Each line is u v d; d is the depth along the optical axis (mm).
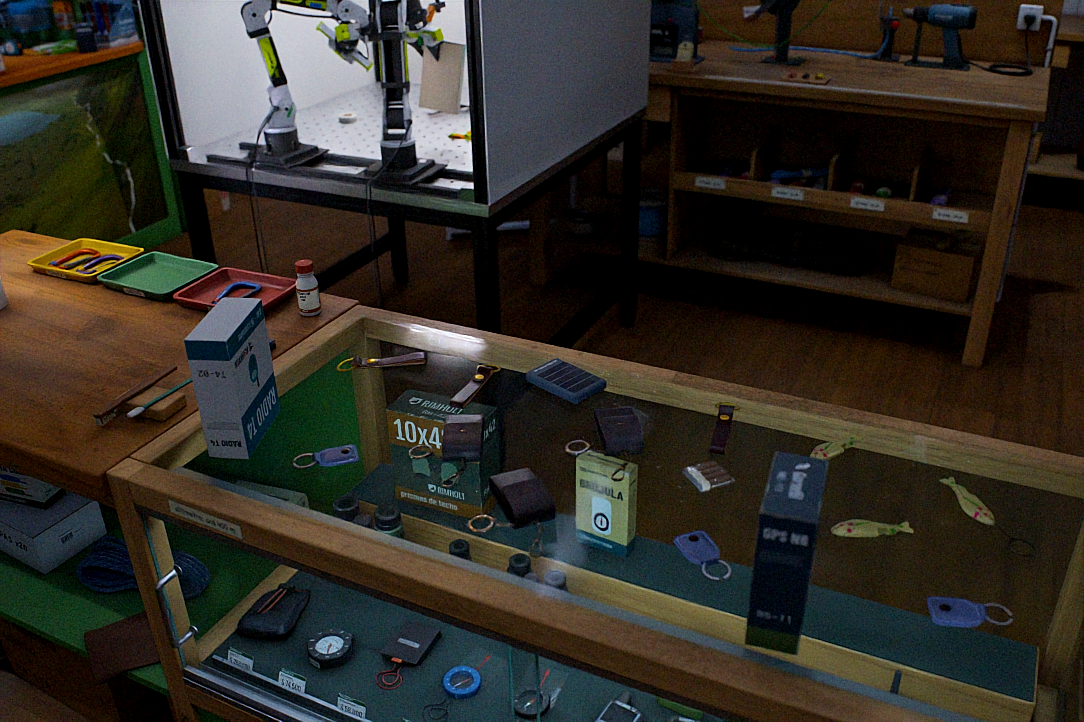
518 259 4240
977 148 3346
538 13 2442
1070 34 4220
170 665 1399
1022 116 2892
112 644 1578
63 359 1522
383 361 1483
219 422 1240
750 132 3685
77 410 1382
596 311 3269
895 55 3586
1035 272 4028
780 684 915
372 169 2560
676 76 3322
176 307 1685
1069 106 4871
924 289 3363
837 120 3520
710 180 3469
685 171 3639
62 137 3918
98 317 1656
